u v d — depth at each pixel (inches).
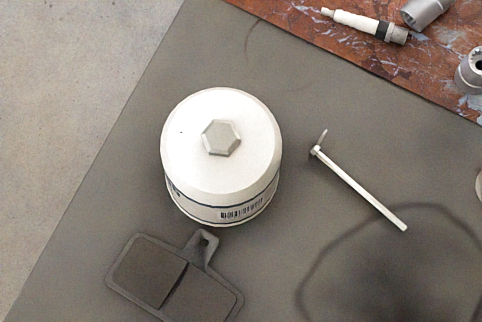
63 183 71.26
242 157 31.73
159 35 73.67
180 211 35.55
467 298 34.89
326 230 35.41
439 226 35.44
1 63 73.20
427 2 36.02
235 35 36.97
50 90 72.75
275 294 34.92
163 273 34.52
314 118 36.29
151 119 36.28
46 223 70.63
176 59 36.77
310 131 36.19
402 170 35.88
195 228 35.42
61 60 73.25
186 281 34.46
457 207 35.59
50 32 73.72
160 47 36.87
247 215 34.56
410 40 36.87
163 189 35.72
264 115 32.21
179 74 36.65
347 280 35.02
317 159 35.96
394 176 35.83
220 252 35.23
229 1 37.20
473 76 35.02
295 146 36.06
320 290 34.95
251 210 34.05
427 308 34.81
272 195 35.41
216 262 35.16
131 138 36.12
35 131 72.08
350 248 35.27
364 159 35.96
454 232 35.39
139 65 73.17
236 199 31.96
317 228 35.42
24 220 70.68
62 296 34.89
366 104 36.41
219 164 31.68
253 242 35.31
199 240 35.10
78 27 73.80
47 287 34.96
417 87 36.48
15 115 72.34
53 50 73.41
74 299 34.87
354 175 35.84
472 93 36.26
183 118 32.12
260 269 35.10
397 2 37.20
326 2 37.19
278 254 35.22
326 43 36.84
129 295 34.68
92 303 34.84
